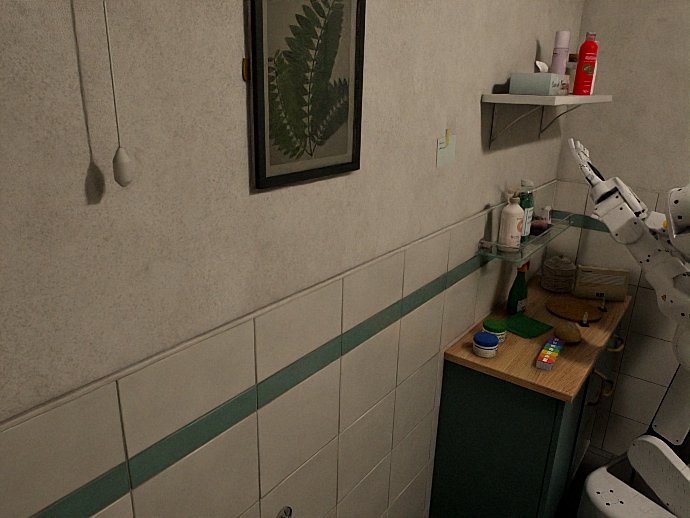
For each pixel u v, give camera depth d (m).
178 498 0.841
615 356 2.289
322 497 1.213
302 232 0.963
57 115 0.578
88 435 0.685
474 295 1.736
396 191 1.203
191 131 0.723
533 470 1.547
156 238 0.715
